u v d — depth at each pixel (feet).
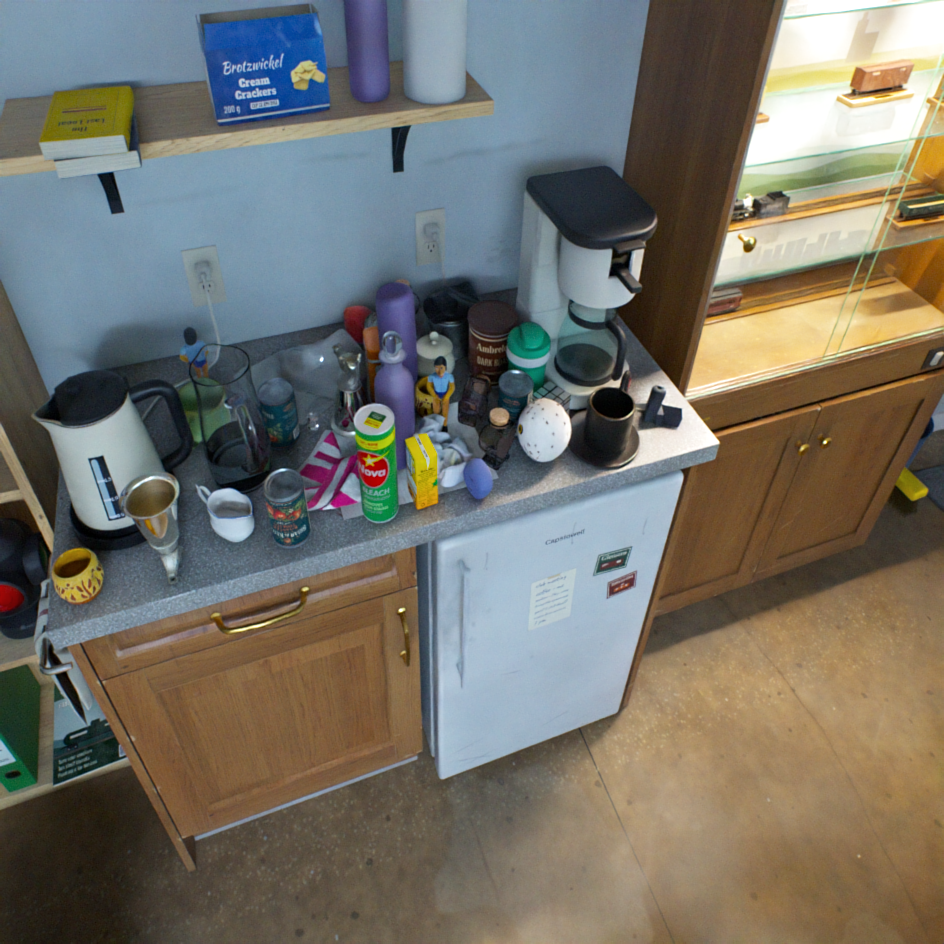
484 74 4.708
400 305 4.109
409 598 4.637
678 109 4.716
